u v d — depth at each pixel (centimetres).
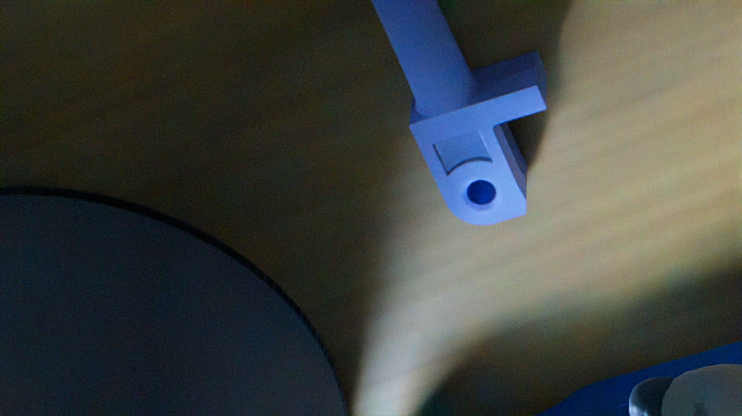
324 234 29.9
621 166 29.4
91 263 27.7
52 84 27.8
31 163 28.7
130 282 27.7
